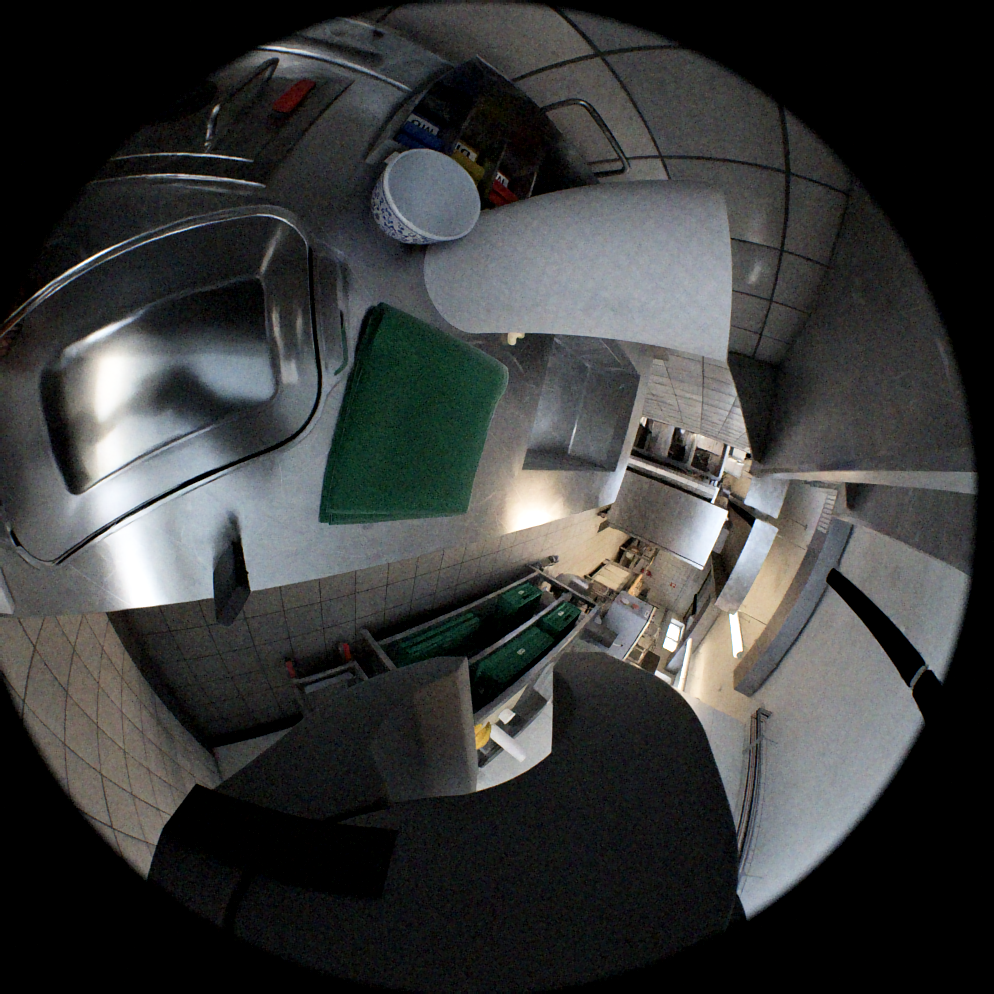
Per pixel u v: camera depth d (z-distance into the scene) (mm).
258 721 1115
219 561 166
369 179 121
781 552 2706
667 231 75
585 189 95
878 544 603
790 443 288
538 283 147
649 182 69
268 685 1134
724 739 1345
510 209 130
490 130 111
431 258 187
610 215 89
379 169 118
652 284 102
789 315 225
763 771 691
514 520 459
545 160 144
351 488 228
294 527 212
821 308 129
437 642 1626
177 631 709
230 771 723
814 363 186
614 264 107
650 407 1768
